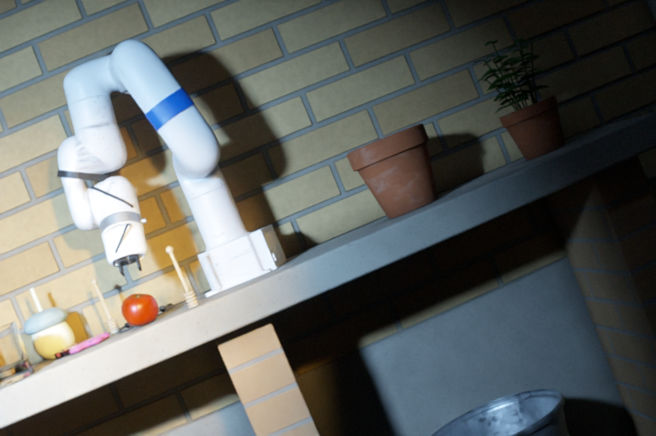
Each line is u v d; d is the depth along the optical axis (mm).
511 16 2118
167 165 2024
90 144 1822
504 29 2116
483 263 2101
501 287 2109
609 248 1878
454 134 2099
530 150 1916
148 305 1758
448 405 2087
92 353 1668
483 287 2101
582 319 2126
